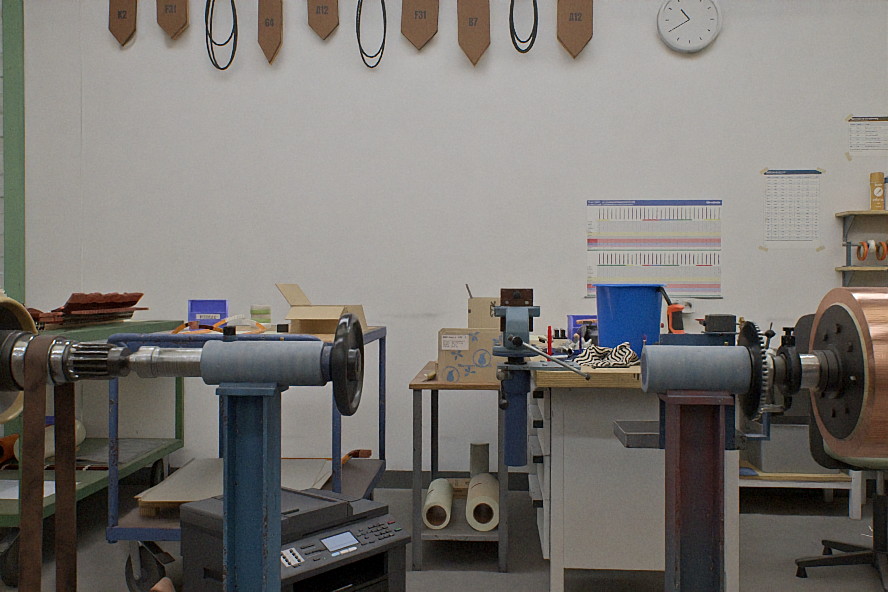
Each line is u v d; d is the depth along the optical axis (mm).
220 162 4757
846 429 1594
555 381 2621
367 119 4707
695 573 1660
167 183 4775
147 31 4774
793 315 4584
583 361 2857
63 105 4797
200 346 2908
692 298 4614
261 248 4748
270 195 4742
